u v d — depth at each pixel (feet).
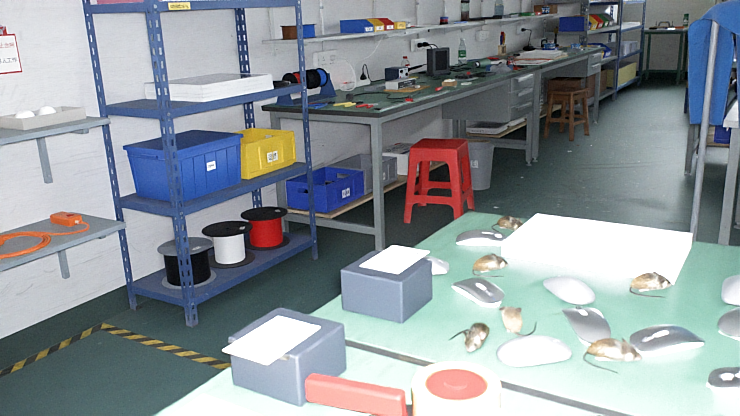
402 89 13.186
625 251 4.458
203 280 9.891
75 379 8.174
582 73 21.436
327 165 13.961
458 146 13.089
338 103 11.595
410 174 13.289
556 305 3.761
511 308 3.534
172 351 8.754
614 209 13.854
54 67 8.587
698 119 8.420
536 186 15.770
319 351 2.951
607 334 3.331
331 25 13.485
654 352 3.169
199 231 11.095
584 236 4.766
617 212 13.656
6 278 8.389
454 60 18.462
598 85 22.772
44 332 8.924
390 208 14.513
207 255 9.954
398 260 3.824
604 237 4.731
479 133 19.067
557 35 23.949
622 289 3.932
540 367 3.136
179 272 9.225
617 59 27.925
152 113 8.667
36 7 8.291
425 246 4.749
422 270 3.724
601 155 18.577
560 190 15.367
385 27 13.774
